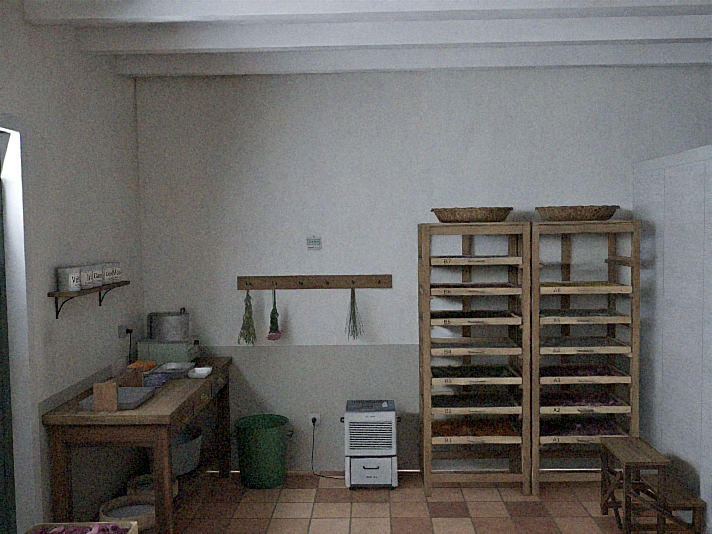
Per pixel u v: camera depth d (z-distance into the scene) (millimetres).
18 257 3422
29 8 3464
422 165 5084
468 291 4608
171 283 5179
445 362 5165
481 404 4830
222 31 4060
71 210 3977
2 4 3259
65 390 3870
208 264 5164
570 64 4631
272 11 3437
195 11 3446
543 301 5122
